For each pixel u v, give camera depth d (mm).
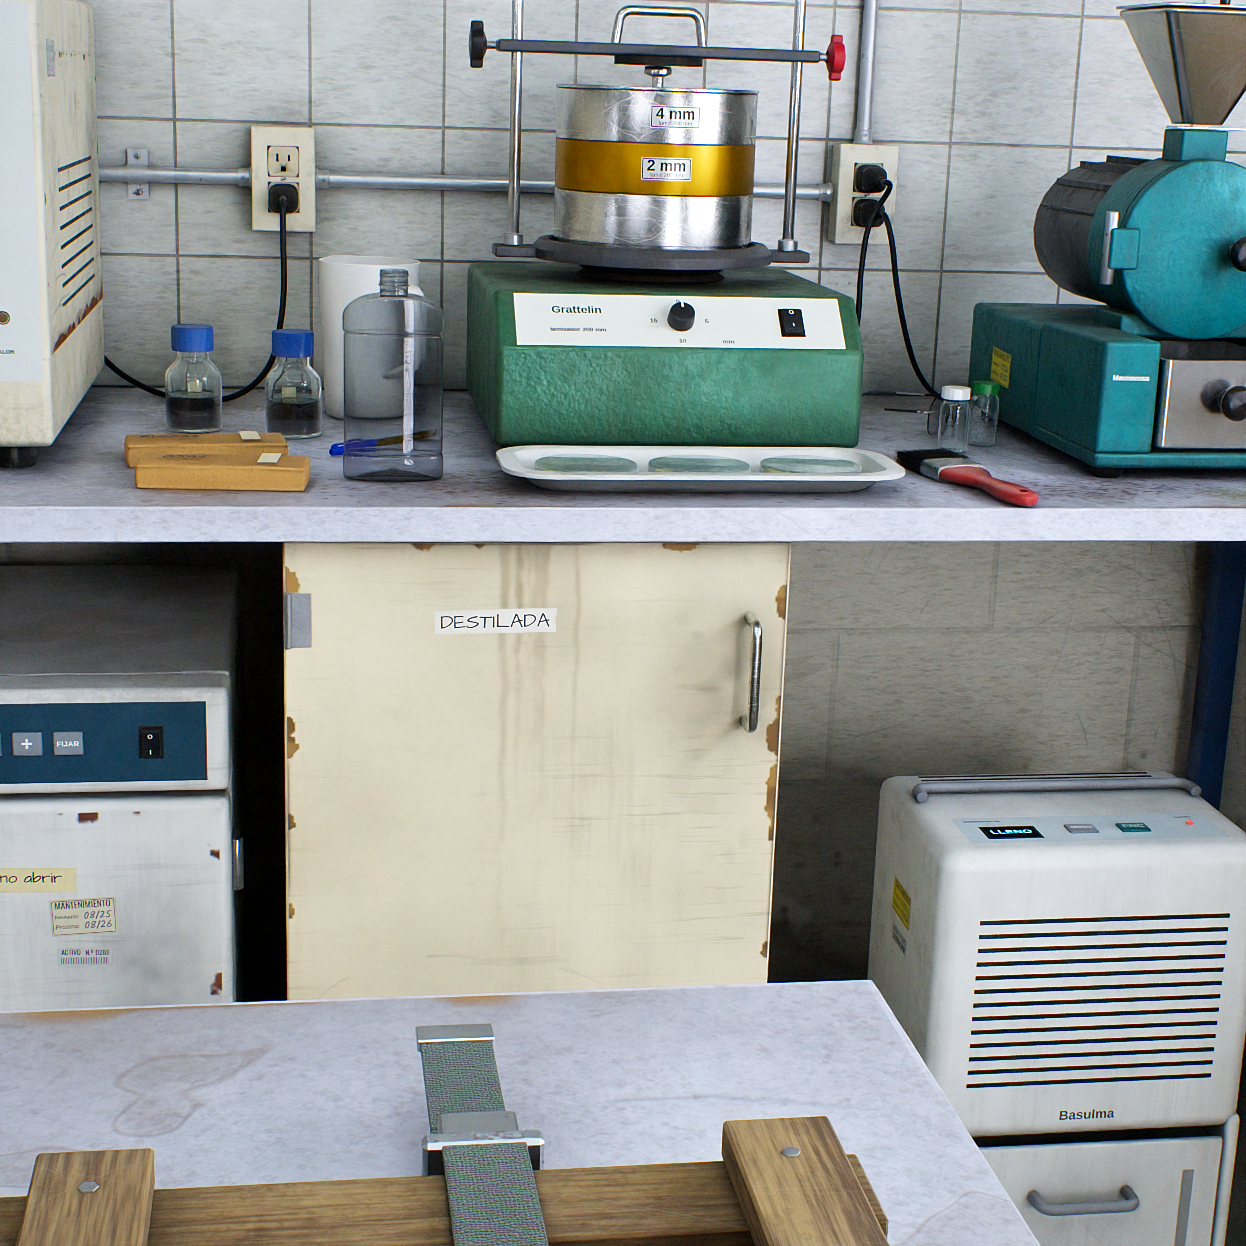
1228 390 1937
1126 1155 2087
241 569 2319
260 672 2460
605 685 1823
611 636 1812
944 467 1928
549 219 2368
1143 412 1953
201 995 1929
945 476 1920
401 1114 718
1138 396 1949
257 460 1804
